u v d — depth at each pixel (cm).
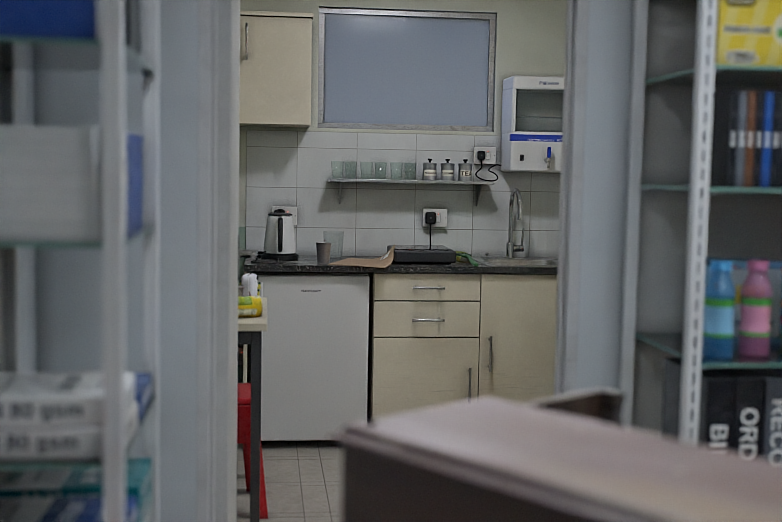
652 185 265.0
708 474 124.5
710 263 242.8
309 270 492.0
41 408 177.3
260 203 542.0
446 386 506.3
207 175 262.7
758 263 243.0
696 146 230.1
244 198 541.3
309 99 510.9
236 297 345.2
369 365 515.3
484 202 555.2
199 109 261.1
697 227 231.4
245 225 542.6
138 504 207.9
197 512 269.7
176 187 262.1
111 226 170.2
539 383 511.4
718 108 239.7
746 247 279.4
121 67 168.3
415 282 500.2
